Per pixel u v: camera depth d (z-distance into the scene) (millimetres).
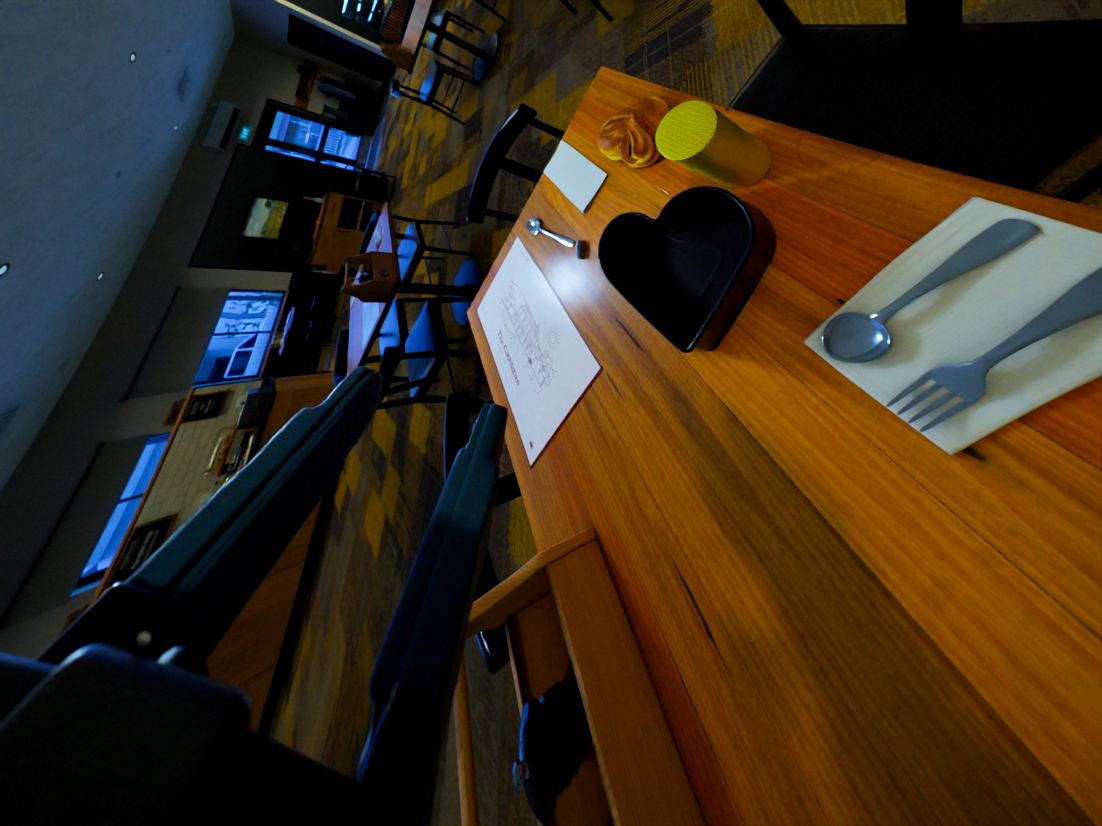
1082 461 291
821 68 695
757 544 409
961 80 560
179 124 6032
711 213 520
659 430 514
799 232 432
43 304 4206
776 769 384
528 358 782
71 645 84
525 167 1292
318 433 125
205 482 4124
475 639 1756
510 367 828
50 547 5311
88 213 4337
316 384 4299
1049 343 303
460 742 417
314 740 2875
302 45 7846
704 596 441
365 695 2451
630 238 624
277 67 8000
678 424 494
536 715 434
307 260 4803
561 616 474
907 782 331
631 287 576
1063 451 296
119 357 5844
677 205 515
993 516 311
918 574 332
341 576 3281
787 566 390
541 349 753
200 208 6698
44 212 3661
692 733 436
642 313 499
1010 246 321
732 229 491
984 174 523
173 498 3992
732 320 457
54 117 3381
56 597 5295
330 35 7520
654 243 586
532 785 414
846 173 412
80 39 3412
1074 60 502
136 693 59
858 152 409
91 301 5202
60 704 59
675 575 467
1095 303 293
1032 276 313
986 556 311
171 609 89
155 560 95
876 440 356
